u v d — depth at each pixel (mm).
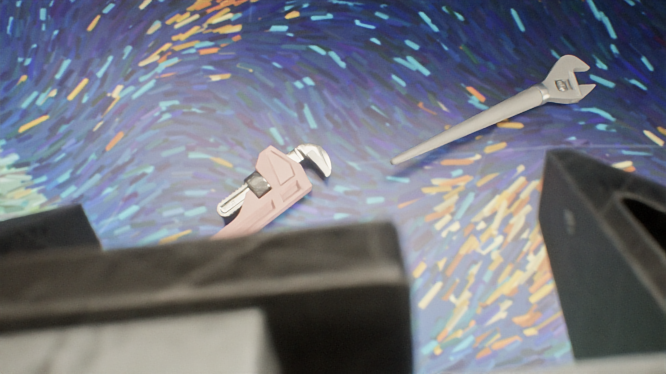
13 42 654
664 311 63
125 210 579
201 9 670
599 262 79
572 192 86
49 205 581
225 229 549
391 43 651
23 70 640
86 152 603
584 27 659
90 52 648
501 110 587
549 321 537
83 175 593
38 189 587
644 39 652
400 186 587
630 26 659
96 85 632
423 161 597
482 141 606
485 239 566
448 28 659
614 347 77
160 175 593
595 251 80
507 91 628
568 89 617
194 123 615
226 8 670
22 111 621
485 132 609
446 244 565
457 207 579
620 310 74
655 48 648
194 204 581
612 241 74
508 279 552
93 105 623
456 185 587
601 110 619
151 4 673
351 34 656
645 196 81
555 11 667
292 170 571
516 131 610
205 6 671
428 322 537
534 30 657
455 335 532
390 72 637
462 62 642
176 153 602
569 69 623
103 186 588
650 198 81
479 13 666
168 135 609
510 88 629
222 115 618
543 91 599
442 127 612
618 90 628
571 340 94
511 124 613
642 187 83
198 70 639
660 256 70
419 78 634
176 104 623
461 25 660
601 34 655
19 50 650
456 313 540
